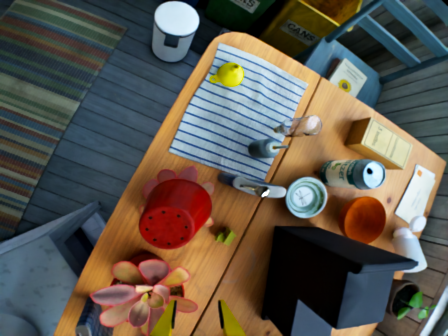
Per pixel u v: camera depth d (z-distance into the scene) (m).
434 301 0.555
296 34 1.082
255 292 0.507
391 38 0.763
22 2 0.970
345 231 0.499
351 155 0.564
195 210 0.347
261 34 1.216
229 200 0.487
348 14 0.998
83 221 0.767
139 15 1.131
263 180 0.504
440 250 0.614
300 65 0.523
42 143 1.034
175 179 0.407
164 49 1.049
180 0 1.134
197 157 0.466
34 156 1.026
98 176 1.107
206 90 0.468
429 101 0.869
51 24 1.020
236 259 0.493
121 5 1.106
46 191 1.048
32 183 1.027
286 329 0.415
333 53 0.901
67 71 1.051
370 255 0.337
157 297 0.341
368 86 0.950
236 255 0.493
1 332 0.417
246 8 1.030
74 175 1.079
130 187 0.437
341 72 0.859
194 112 0.463
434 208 0.688
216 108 0.475
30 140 1.020
